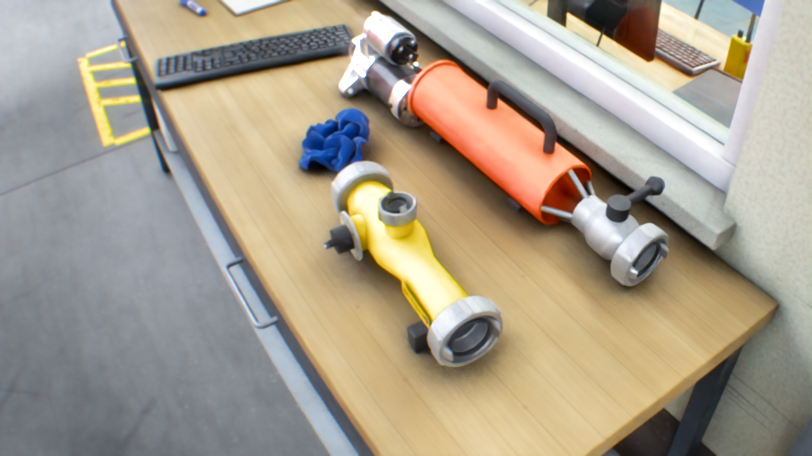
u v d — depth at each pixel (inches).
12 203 80.36
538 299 37.37
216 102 47.57
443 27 54.84
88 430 58.52
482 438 30.27
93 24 122.82
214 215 45.86
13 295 68.71
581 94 49.37
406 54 45.94
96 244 77.88
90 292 71.89
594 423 31.77
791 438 43.92
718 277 40.63
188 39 54.48
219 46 53.25
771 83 34.67
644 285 39.31
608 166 44.60
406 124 47.50
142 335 68.99
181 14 58.06
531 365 33.89
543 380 33.29
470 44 53.06
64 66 109.25
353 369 31.99
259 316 65.08
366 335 33.71
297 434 63.94
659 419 55.19
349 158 43.54
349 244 34.93
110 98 103.09
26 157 88.27
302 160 42.42
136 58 58.54
